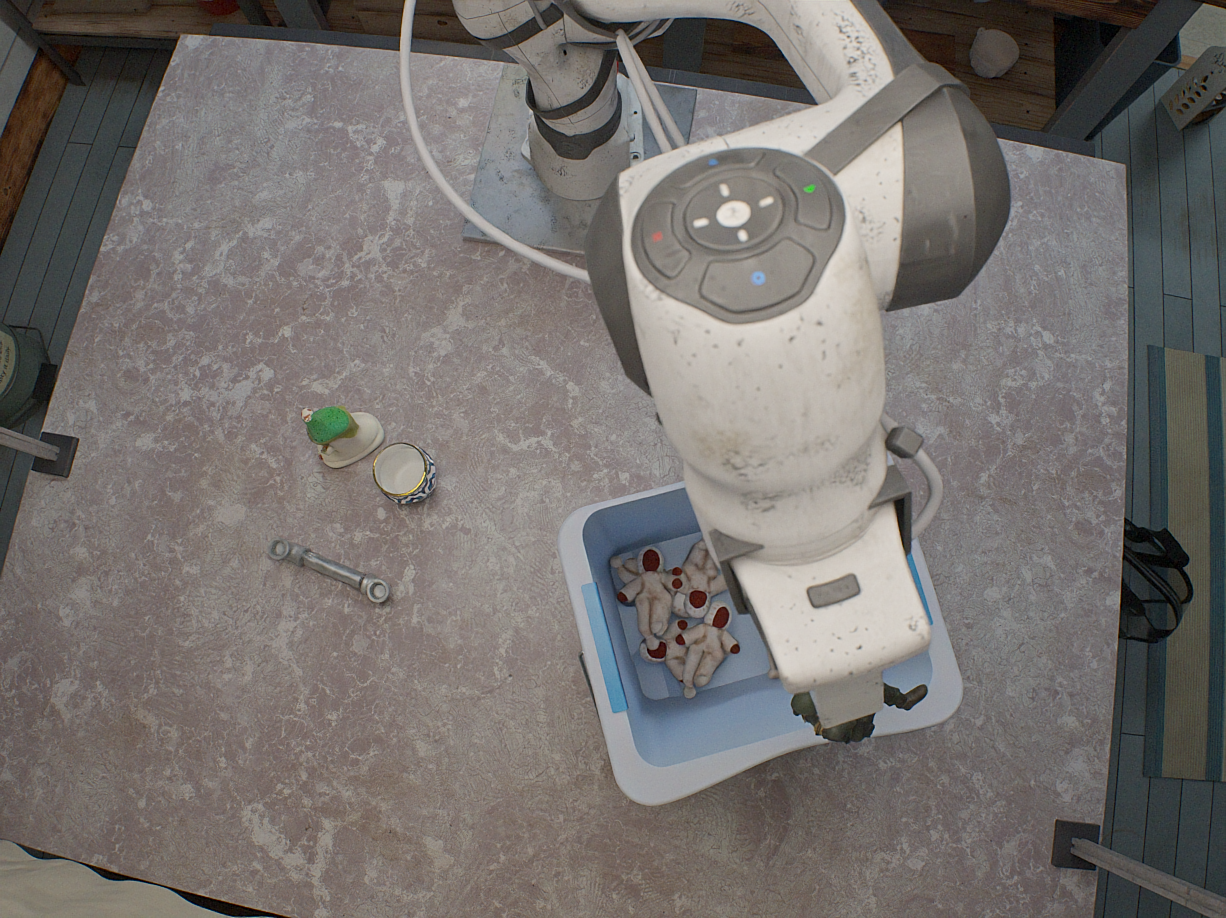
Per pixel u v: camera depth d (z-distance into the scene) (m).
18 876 0.893
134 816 0.994
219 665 1.036
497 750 1.015
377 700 1.028
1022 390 1.114
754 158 0.253
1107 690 1.028
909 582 0.316
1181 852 1.771
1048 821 0.994
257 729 1.019
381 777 1.008
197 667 1.035
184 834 0.990
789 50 0.386
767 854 0.989
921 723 0.698
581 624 0.716
